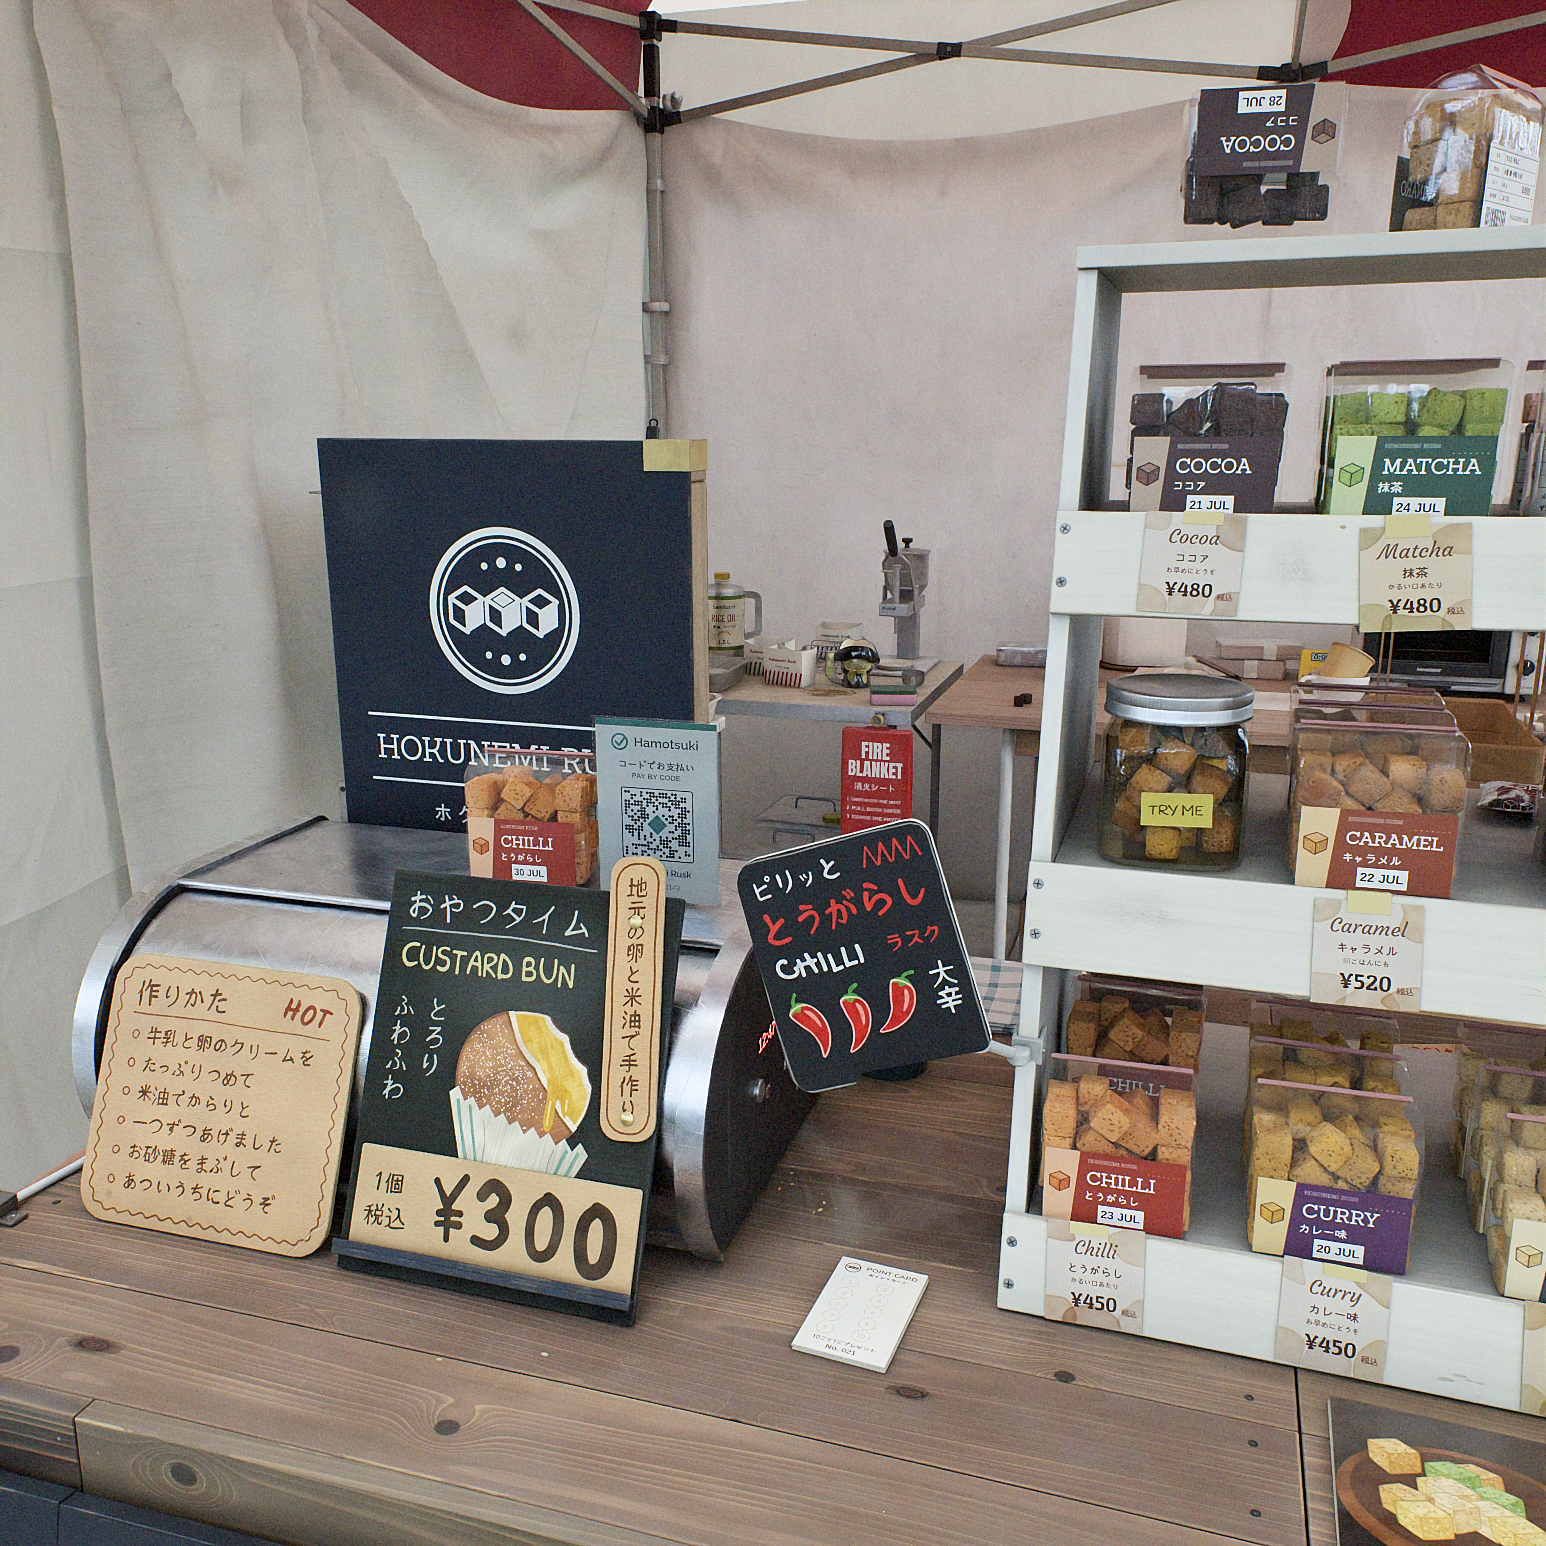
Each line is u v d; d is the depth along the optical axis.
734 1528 0.679
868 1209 0.946
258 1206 0.905
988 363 3.465
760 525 3.731
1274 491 0.813
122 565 2.040
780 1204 0.952
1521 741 1.367
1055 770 0.841
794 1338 0.815
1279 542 0.797
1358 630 3.022
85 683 2.027
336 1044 0.905
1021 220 3.346
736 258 3.601
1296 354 3.239
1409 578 0.776
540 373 3.154
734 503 3.730
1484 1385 0.762
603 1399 0.766
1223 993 1.297
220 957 0.957
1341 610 0.787
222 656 2.167
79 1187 0.980
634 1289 0.826
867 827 2.897
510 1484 0.707
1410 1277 0.794
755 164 3.522
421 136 2.599
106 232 1.960
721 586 3.413
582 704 1.115
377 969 0.926
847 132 3.493
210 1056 0.931
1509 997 0.760
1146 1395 0.770
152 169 2.021
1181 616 0.812
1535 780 1.276
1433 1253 0.817
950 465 3.517
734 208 3.552
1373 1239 0.793
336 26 2.364
